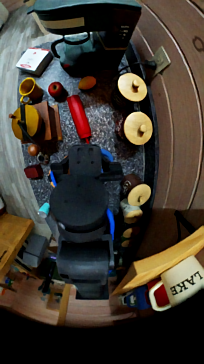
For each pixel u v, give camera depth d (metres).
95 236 0.076
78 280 0.054
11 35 1.161
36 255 1.078
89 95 0.430
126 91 0.283
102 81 0.418
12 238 0.987
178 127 0.221
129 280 0.053
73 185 0.108
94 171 0.147
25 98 0.445
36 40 1.194
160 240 0.237
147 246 0.325
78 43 0.253
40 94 0.419
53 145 0.463
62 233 0.079
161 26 0.110
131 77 0.275
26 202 1.558
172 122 0.250
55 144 0.462
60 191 0.102
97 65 0.371
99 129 0.445
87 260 0.066
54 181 0.190
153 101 0.322
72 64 0.375
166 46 0.146
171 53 0.145
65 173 0.249
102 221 0.090
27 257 0.975
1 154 1.475
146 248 0.328
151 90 0.320
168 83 0.214
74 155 0.145
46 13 0.092
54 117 0.426
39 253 1.154
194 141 0.163
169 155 0.279
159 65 0.214
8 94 1.346
